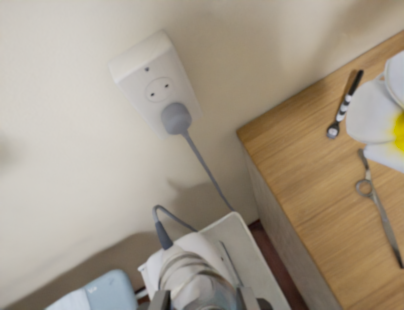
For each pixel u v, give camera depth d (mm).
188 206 729
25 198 396
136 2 253
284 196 454
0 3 203
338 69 519
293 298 1168
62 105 303
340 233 413
